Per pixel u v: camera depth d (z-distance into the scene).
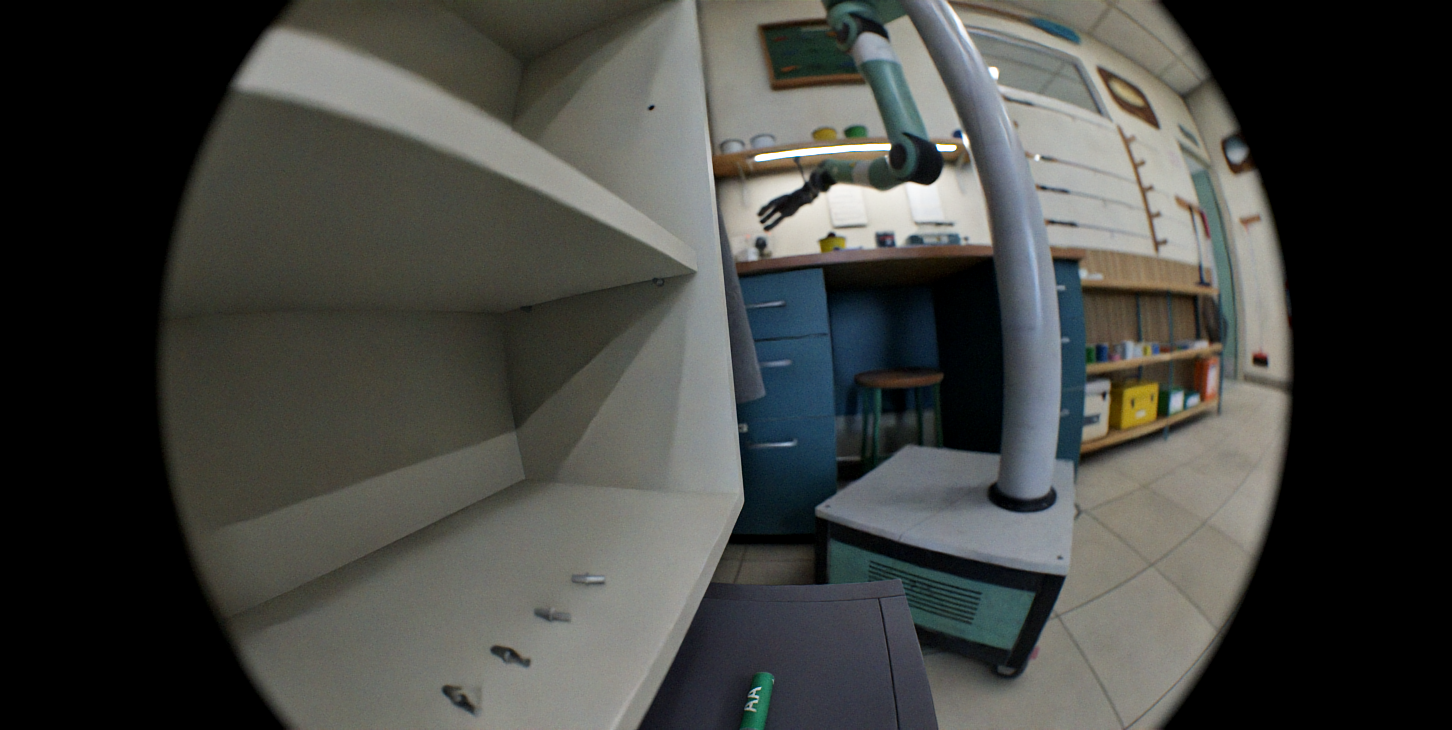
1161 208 0.782
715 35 1.396
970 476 0.651
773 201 1.024
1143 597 0.240
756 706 0.142
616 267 0.228
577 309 0.311
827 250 1.158
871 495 0.675
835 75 1.247
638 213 0.177
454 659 0.088
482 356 0.306
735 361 0.631
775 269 0.881
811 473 0.920
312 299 0.110
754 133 1.417
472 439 0.283
